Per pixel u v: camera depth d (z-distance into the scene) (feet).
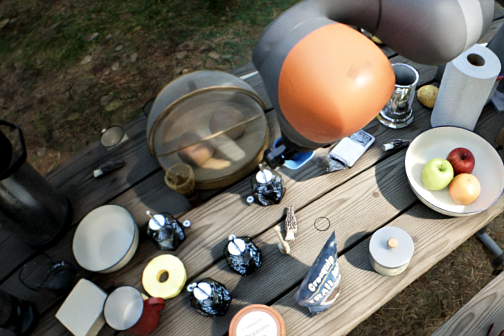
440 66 3.437
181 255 2.319
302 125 1.303
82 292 1.898
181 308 2.196
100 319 1.924
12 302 1.563
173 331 2.126
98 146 3.280
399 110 3.076
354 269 2.660
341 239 2.717
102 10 5.433
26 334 1.711
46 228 1.877
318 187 2.819
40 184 1.758
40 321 1.802
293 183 2.771
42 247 1.935
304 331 2.397
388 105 3.036
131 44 5.366
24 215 1.656
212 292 2.130
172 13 5.864
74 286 1.980
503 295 4.039
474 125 3.323
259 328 2.116
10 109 4.157
